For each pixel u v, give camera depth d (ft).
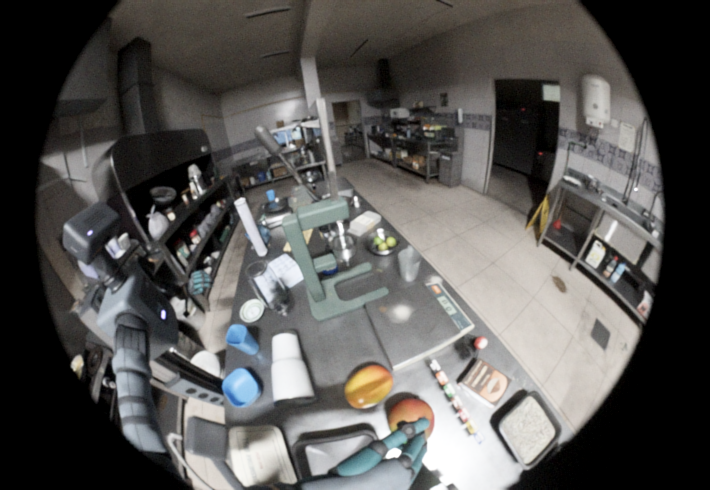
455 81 8.213
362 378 0.919
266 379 1.087
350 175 15.479
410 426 0.301
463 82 7.712
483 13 3.627
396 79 13.626
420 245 6.583
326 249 2.503
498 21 3.434
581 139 2.805
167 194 5.230
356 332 1.500
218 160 12.260
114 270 0.602
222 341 3.730
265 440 0.538
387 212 9.113
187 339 2.814
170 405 1.321
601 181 2.321
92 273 1.227
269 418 0.761
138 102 2.662
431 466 0.324
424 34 7.577
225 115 13.792
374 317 1.405
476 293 4.232
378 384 0.872
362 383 0.878
